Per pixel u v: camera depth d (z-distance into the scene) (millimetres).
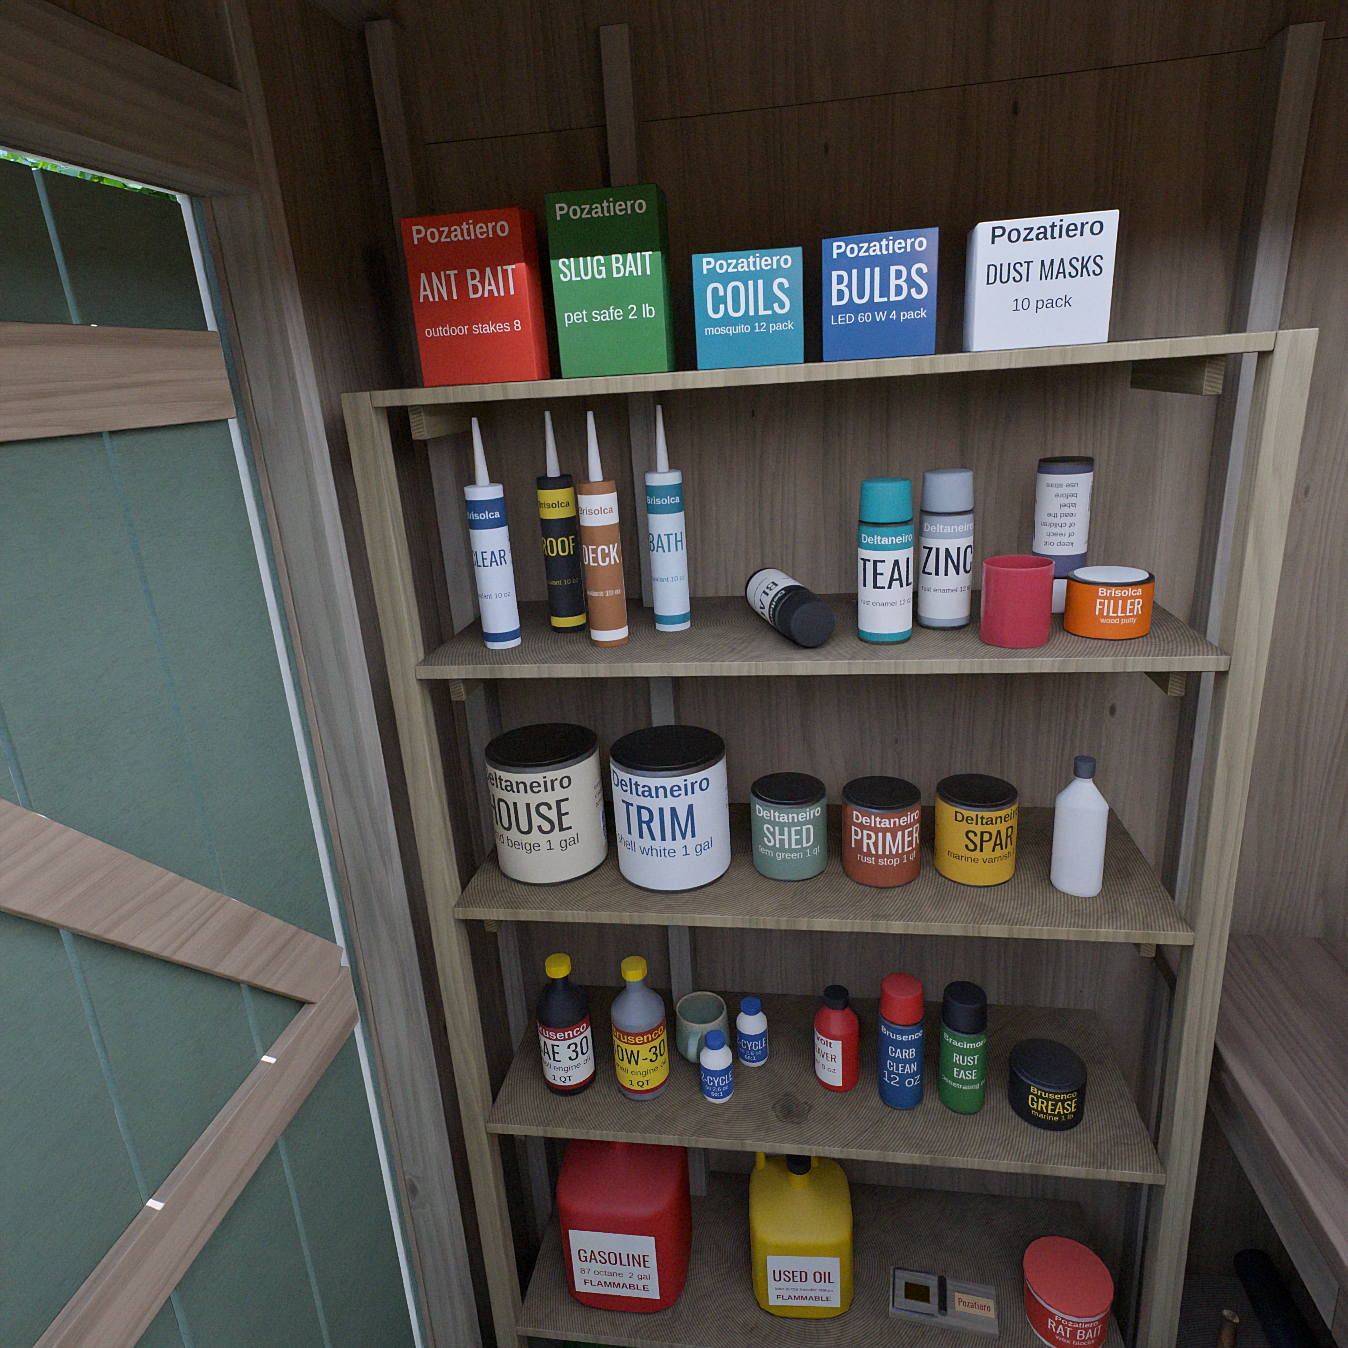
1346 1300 994
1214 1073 1307
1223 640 1040
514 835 1303
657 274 1042
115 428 832
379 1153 1362
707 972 1652
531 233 1083
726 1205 1718
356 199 1261
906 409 1300
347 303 1231
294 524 1060
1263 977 1344
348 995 1219
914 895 1241
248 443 1040
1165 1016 1477
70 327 785
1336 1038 1225
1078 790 1184
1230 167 1157
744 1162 1777
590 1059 1441
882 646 1129
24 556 761
